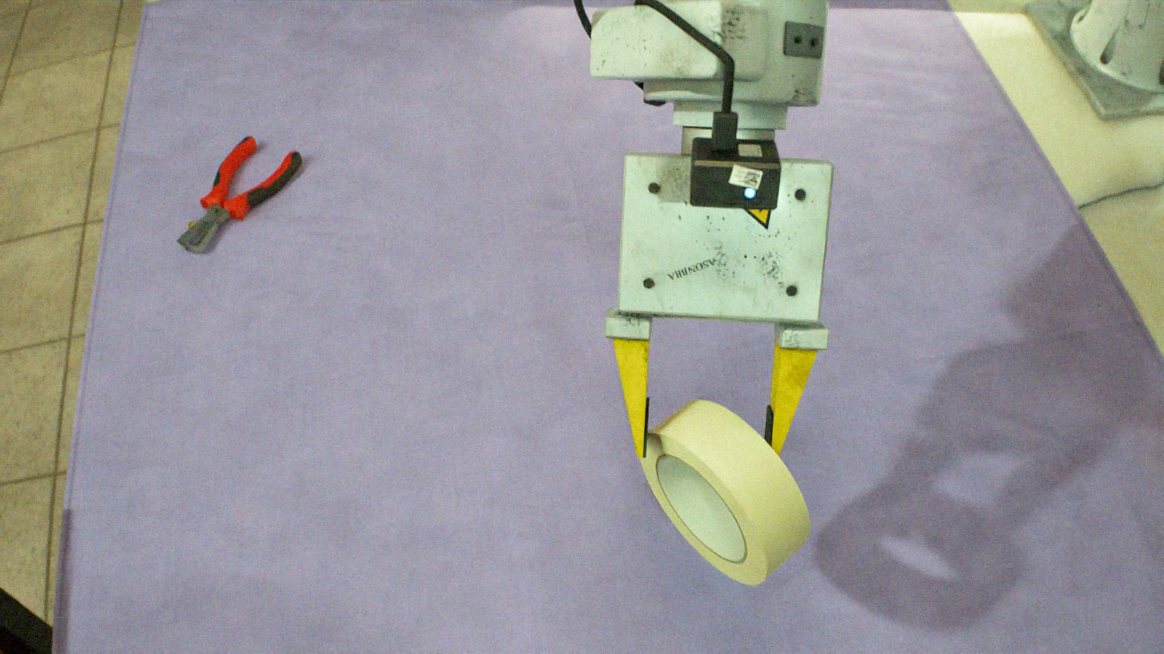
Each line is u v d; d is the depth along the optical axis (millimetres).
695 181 459
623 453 833
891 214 976
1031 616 737
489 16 1185
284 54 1160
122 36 2369
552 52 1141
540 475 825
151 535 808
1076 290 913
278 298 947
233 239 994
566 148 1049
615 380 876
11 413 1742
